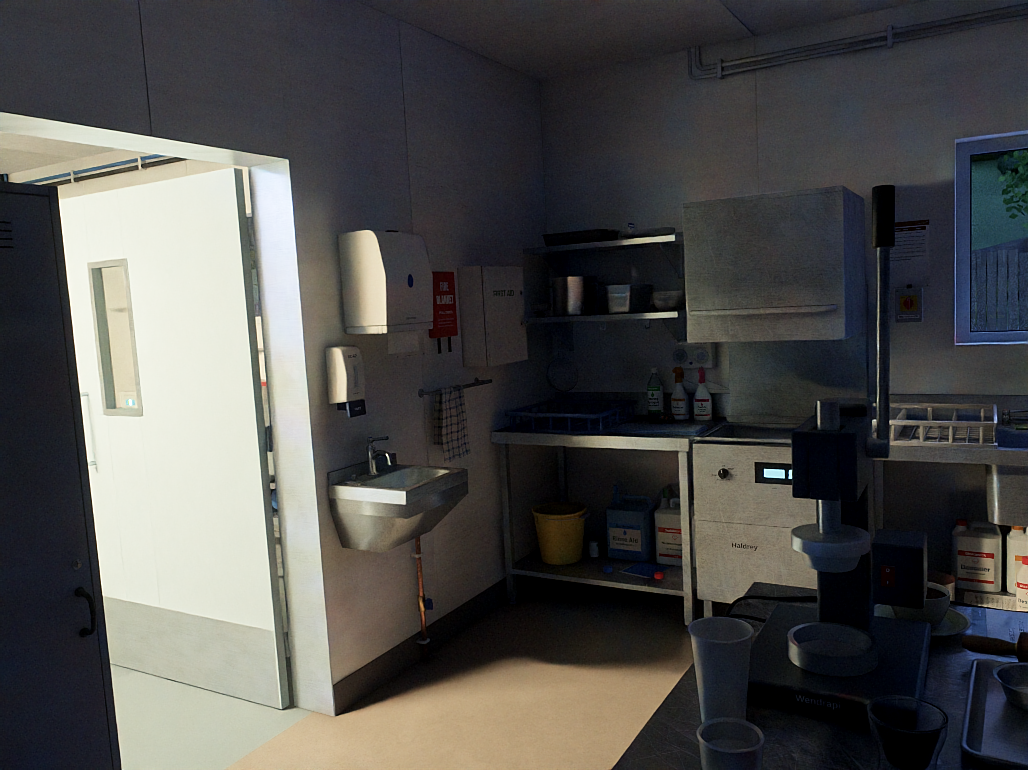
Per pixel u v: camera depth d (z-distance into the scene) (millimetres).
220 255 3038
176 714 3188
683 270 4231
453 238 3786
